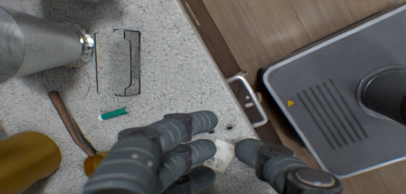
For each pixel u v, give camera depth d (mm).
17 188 312
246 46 1109
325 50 800
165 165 202
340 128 852
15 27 284
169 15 305
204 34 512
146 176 125
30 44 224
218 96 320
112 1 313
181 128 208
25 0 333
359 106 823
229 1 1075
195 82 320
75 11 325
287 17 1051
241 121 323
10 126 390
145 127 189
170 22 307
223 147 334
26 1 333
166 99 333
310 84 834
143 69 328
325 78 821
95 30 326
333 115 846
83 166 354
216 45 620
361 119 833
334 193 159
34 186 412
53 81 356
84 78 346
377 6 984
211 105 324
